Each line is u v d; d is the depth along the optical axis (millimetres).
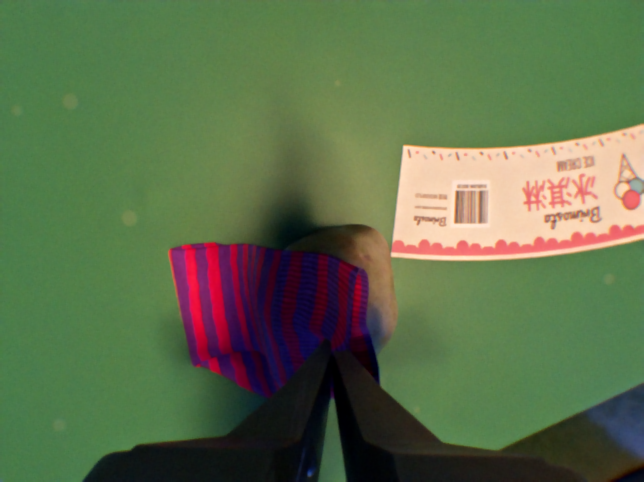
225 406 207
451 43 195
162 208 199
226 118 196
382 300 140
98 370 205
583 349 207
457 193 200
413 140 198
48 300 202
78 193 198
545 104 198
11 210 198
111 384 205
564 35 196
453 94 197
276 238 201
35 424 206
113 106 195
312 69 195
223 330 198
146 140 197
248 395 207
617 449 1052
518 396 209
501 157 199
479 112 198
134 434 207
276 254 144
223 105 196
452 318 205
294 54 195
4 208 198
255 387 204
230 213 200
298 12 193
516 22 195
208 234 200
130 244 200
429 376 207
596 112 199
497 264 203
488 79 197
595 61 197
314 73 196
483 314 205
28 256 200
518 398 209
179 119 196
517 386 208
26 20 192
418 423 68
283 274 138
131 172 198
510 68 197
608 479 1057
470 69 196
